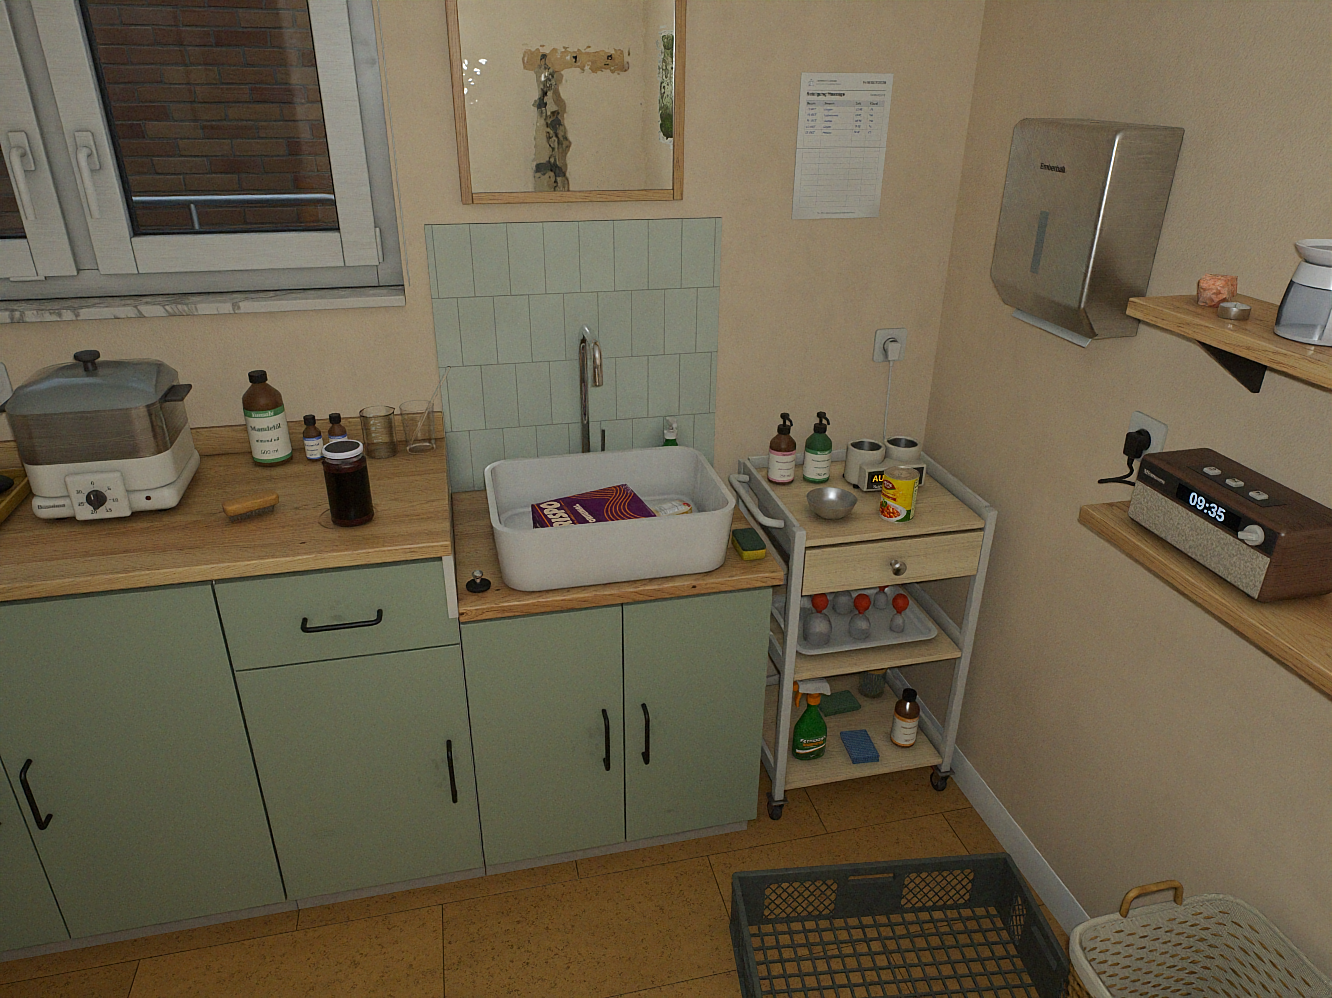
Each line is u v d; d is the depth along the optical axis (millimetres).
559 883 2052
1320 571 1205
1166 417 1551
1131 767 1716
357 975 1840
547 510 1814
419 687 1745
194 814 1746
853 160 2014
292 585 1596
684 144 1918
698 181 1957
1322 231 1246
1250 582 1217
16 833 1673
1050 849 1992
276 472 1864
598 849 2116
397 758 1802
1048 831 1993
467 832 1924
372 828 1860
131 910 1805
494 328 1977
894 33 1923
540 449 2121
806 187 2015
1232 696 1469
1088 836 1859
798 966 1863
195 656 1609
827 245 2086
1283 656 1145
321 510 1710
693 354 2111
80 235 1792
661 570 1766
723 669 1902
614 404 2117
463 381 2010
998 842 2177
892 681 2520
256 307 1828
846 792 2320
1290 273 1299
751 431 2242
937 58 1967
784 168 1989
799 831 2200
